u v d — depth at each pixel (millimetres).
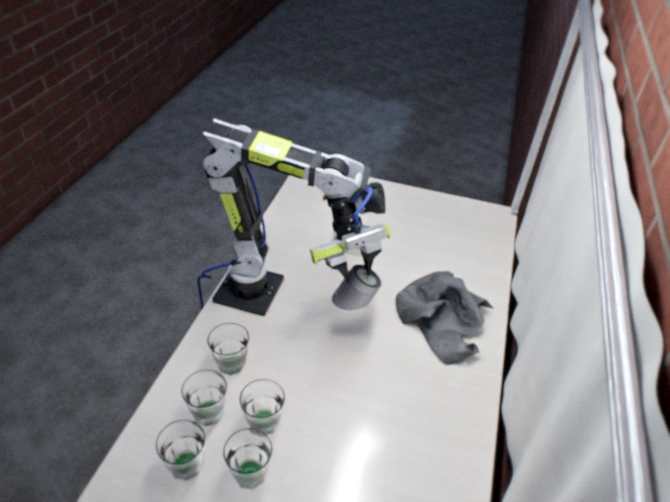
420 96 3919
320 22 4884
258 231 1331
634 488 436
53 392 2038
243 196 1254
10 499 1748
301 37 4615
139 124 3441
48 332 2240
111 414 1982
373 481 1089
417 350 1332
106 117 3115
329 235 1631
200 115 3585
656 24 955
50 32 2578
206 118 3560
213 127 1154
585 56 1068
